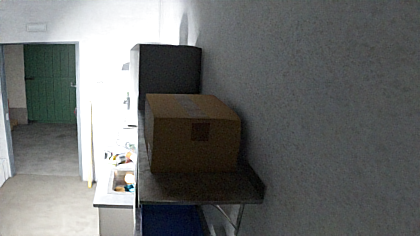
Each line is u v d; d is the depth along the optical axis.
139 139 1.109
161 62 1.427
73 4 3.770
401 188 0.281
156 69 1.438
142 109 1.501
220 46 1.120
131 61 2.098
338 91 0.423
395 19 0.289
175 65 1.428
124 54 3.928
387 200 0.302
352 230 0.363
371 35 0.338
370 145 0.345
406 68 0.279
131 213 2.396
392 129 0.304
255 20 0.767
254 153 0.779
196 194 0.736
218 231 0.980
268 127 0.697
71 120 7.126
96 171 4.468
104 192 2.552
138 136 1.140
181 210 1.380
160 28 3.727
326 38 0.450
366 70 0.354
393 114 0.303
